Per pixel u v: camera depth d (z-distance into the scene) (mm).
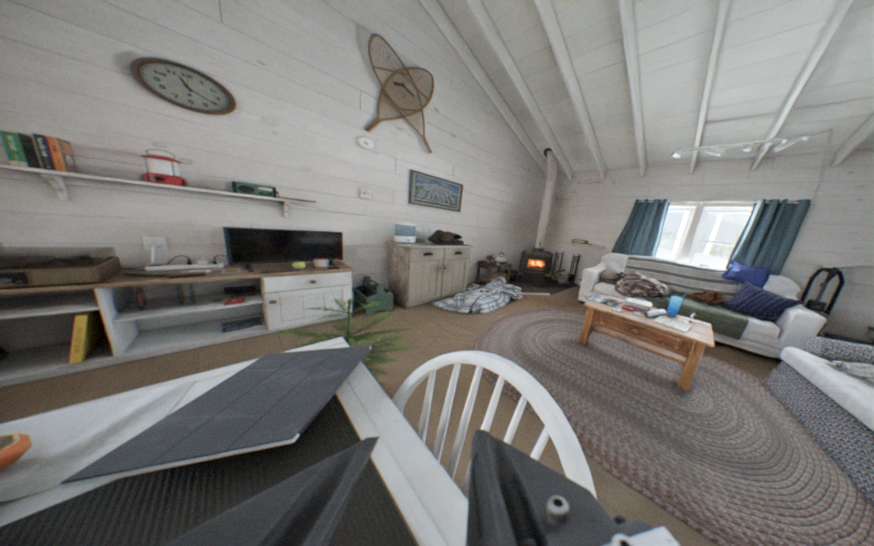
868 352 1207
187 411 314
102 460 248
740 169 2616
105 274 1029
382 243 2190
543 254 3660
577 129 2935
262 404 338
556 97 2569
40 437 288
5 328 1013
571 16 1805
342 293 1726
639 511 725
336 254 1786
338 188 1822
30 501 230
